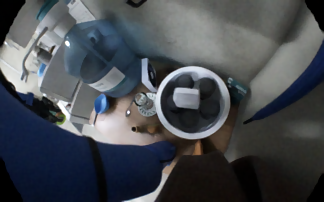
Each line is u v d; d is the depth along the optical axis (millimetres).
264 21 127
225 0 144
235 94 336
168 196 75
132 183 93
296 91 65
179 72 382
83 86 578
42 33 109
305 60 54
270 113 138
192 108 327
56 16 115
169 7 233
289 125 101
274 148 127
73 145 58
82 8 255
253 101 311
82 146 67
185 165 149
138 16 301
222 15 191
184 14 243
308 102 55
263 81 256
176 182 99
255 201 58
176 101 283
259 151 179
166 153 291
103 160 78
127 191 81
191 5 203
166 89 408
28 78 965
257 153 183
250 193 79
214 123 342
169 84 407
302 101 72
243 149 268
